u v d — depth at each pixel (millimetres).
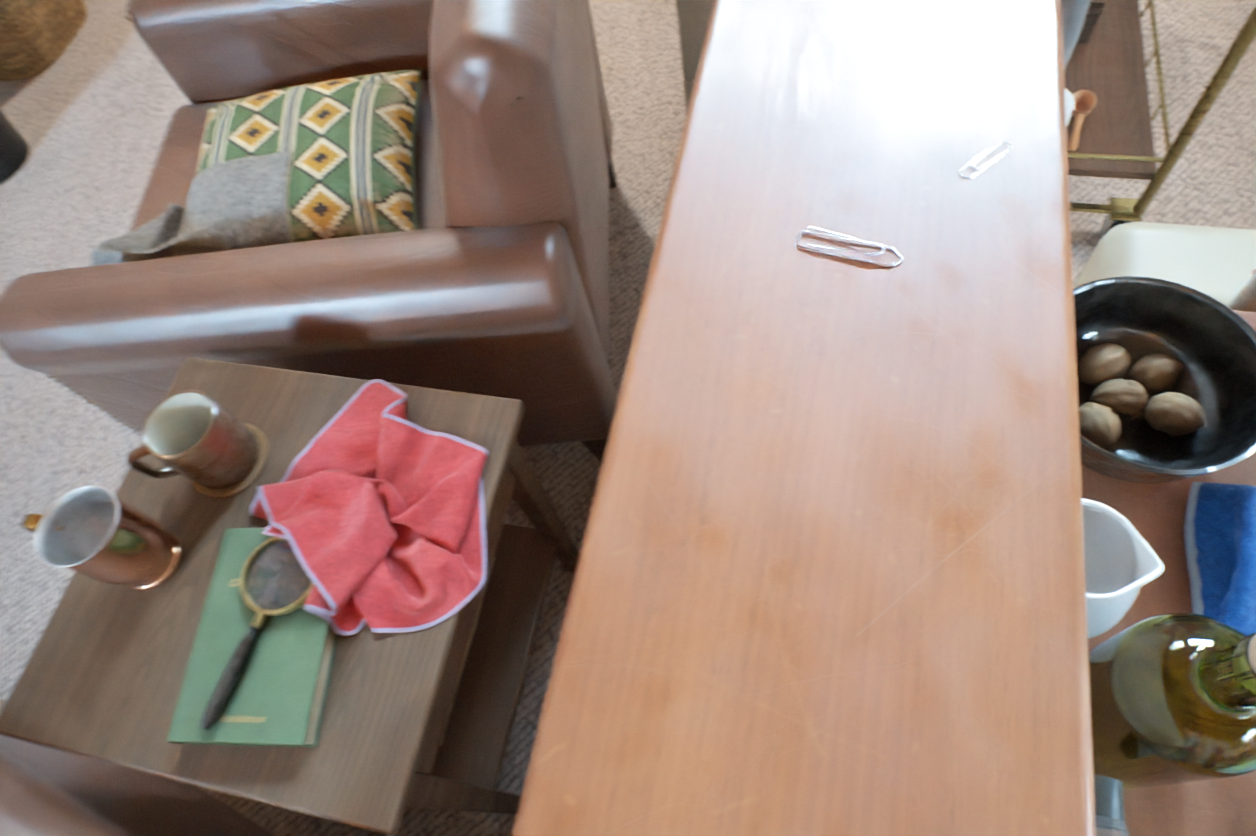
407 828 1258
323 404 974
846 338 359
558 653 313
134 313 1036
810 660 297
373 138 1237
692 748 289
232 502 927
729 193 407
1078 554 304
